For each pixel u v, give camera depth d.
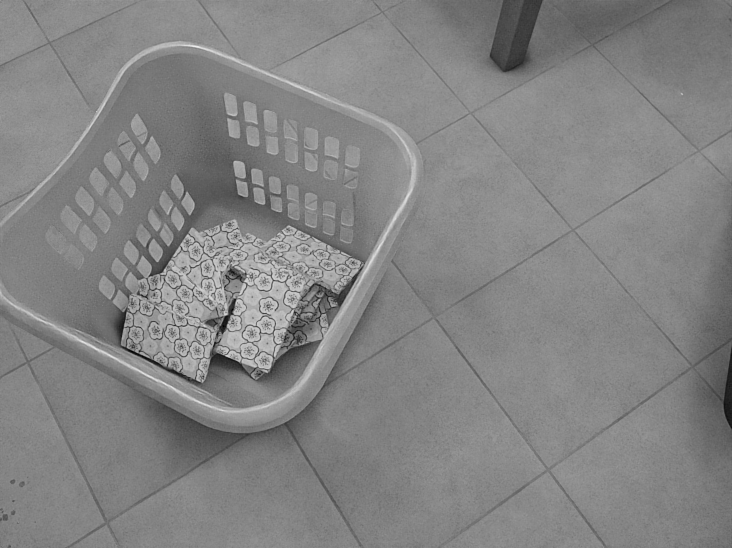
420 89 1.376
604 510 1.070
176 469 1.096
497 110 1.356
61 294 0.978
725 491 1.079
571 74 1.389
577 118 1.348
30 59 1.409
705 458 1.099
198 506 1.075
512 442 1.110
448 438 1.113
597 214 1.267
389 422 1.123
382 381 1.149
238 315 1.094
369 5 1.460
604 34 1.427
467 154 1.318
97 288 1.055
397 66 1.398
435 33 1.430
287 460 1.101
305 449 1.107
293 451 1.106
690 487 1.082
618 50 1.411
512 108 1.358
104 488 1.086
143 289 1.134
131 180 1.299
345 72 1.393
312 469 1.095
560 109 1.356
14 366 1.162
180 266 1.118
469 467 1.095
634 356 1.164
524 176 1.299
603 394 1.139
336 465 1.097
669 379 1.148
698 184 1.290
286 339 1.118
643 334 1.178
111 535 1.059
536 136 1.333
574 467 1.095
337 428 1.120
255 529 1.061
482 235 1.252
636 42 1.419
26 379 1.153
